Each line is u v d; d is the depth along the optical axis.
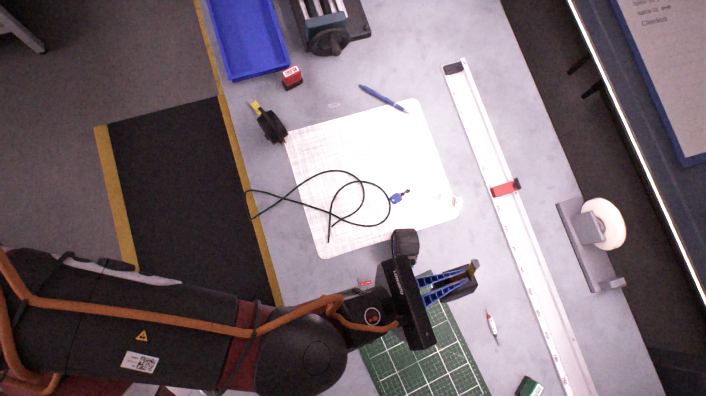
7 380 0.434
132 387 0.500
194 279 1.784
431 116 1.051
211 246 1.817
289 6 1.081
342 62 1.061
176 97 1.948
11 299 0.315
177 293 0.376
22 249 0.348
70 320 0.327
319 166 1.001
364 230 0.979
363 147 1.019
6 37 1.943
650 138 0.475
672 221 0.511
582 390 0.935
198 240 1.817
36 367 0.332
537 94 1.086
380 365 0.921
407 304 0.561
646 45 0.489
